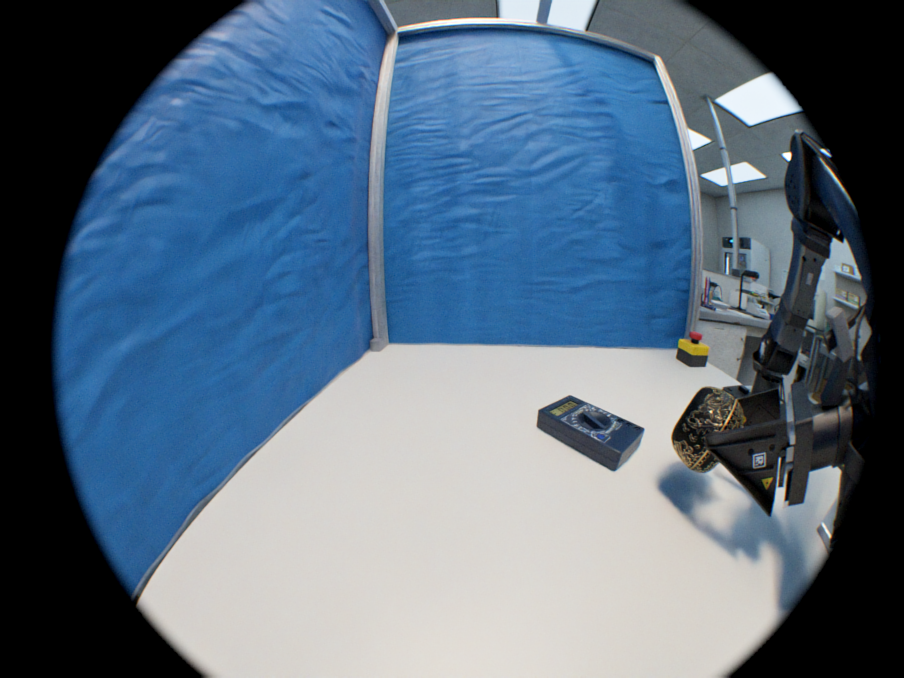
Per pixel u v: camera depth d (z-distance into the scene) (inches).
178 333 6.13
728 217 102.45
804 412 2.70
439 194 23.36
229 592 3.34
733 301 45.55
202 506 8.46
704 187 102.66
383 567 6.19
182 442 5.95
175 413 5.80
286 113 8.83
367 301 25.39
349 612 4.43
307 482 9.31
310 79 8.96
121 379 3.17
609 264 23.85
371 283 25.15
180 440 5.87
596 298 25.24
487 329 26.97
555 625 4.18
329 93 11.75
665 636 2.54
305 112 10.30
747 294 39.62
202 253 6.91
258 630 2.63
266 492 8.20
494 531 7.74
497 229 23.91
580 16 19.43
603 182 21.28
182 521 4.65
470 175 22.46
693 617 2.62
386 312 27.41
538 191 22.44
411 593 5.41
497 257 24.75
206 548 4.41
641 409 14.51
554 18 22.94
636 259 23.50
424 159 22.14
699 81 23.23
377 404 16.14
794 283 5.64
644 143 18.81
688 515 6.53
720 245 118.93
